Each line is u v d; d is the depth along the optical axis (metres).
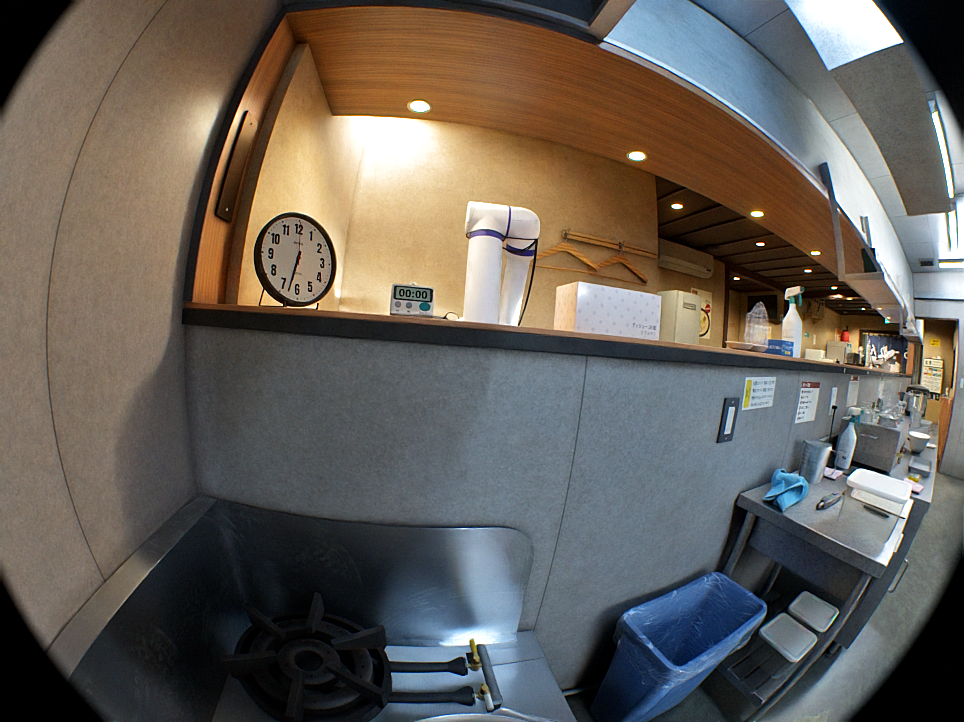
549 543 0.652
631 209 1.980
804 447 0.783
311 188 0.991
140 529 0.297
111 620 0.117
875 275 0.633
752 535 0.711
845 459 0.743
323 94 0.846
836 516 0.471
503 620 0.634
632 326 0.676
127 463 0.304
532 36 0.604
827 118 0.873
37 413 0.128
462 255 1.809
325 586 0.556
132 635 0.139
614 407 0.656
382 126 1.677
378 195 1.707
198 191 0.459
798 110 0.813
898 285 1.265
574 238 1.899
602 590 0.695
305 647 0.411
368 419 0.572
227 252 0.594
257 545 0.526
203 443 0.512
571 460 0.646
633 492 0.683
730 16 0.650
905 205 0.484
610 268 1.970
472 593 0.614
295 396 0.546
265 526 0.529
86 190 0.180
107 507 0.232
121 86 0.160
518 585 0.632
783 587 0.800
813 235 1.226
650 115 0.842
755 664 0.469
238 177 0.554
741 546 0.718
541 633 0.675
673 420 0.690
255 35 0.416
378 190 1.705
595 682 0.742
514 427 0.619
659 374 0.673
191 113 0.350
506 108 0.964
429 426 0.592
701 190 1.258
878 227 1.100
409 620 0.593
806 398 0.827
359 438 0.571
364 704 0.348
